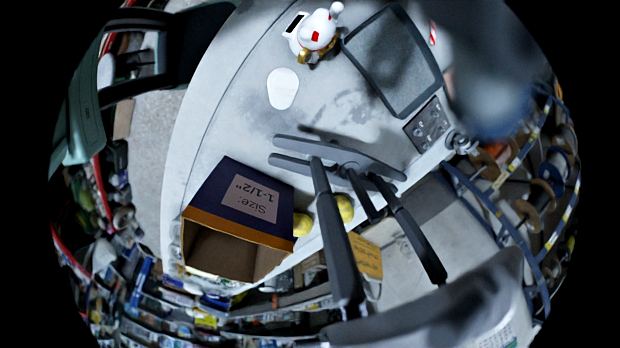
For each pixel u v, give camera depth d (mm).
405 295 1015
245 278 356
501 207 707
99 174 620
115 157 753
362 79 253
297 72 239
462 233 907
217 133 291
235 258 380
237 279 342
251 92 251
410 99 277
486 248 701
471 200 947
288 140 203
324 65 235
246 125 290
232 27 166
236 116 275
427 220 1205
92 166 515
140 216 1471
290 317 1498
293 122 298
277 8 157
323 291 1270
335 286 91
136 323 1230
